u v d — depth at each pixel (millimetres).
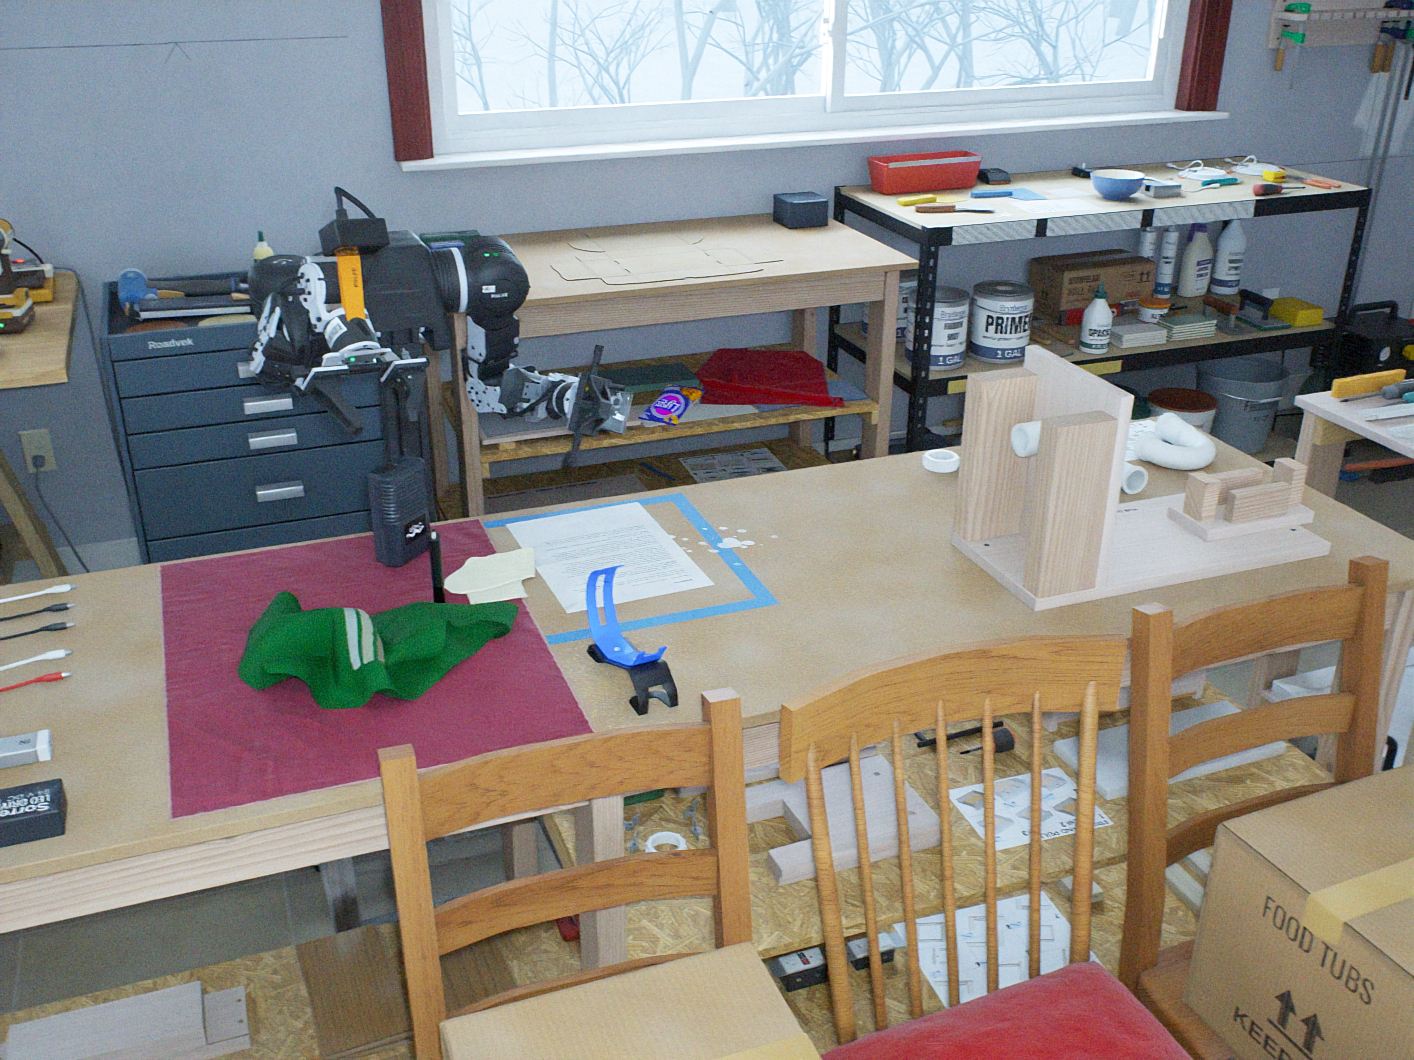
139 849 1385
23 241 3324
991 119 4172
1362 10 4323
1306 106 4495
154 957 2444
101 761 1506
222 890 2606
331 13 3361
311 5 3339
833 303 3488
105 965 2426
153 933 2499
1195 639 1705
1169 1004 1734
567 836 2002
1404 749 2728
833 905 1558
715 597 1852
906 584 1888
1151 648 1653
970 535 1964
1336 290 4858
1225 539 1978
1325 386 4256
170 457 2890
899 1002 2123
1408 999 1402
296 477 3004
